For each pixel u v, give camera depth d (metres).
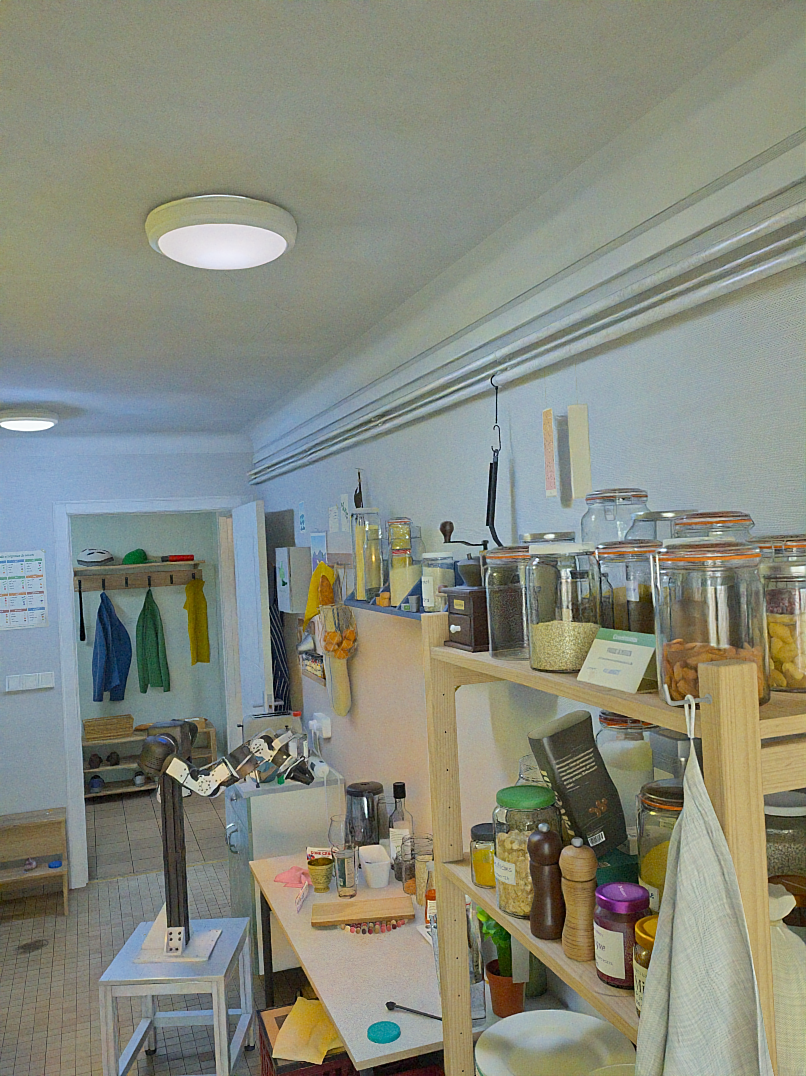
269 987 3.067
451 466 2.561
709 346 1.500
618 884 1.141
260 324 2.724
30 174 1.568
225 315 2.597
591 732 1.356
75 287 2.248
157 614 7.063
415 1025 2.018
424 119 1.437
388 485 3.090
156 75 1.262
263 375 3.553
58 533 5.021
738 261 1.394
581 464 1.836
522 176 1.689
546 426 1.960
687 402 1.561
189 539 7.225
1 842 4.703
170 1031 3.480
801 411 1.317
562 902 1.244
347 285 2.354
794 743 0.872
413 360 2.806
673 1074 0.812
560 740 1.337
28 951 4.247
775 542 1.142
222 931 3.241
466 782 2.568
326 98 1.352
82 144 1.463
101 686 6.837
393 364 2.966
